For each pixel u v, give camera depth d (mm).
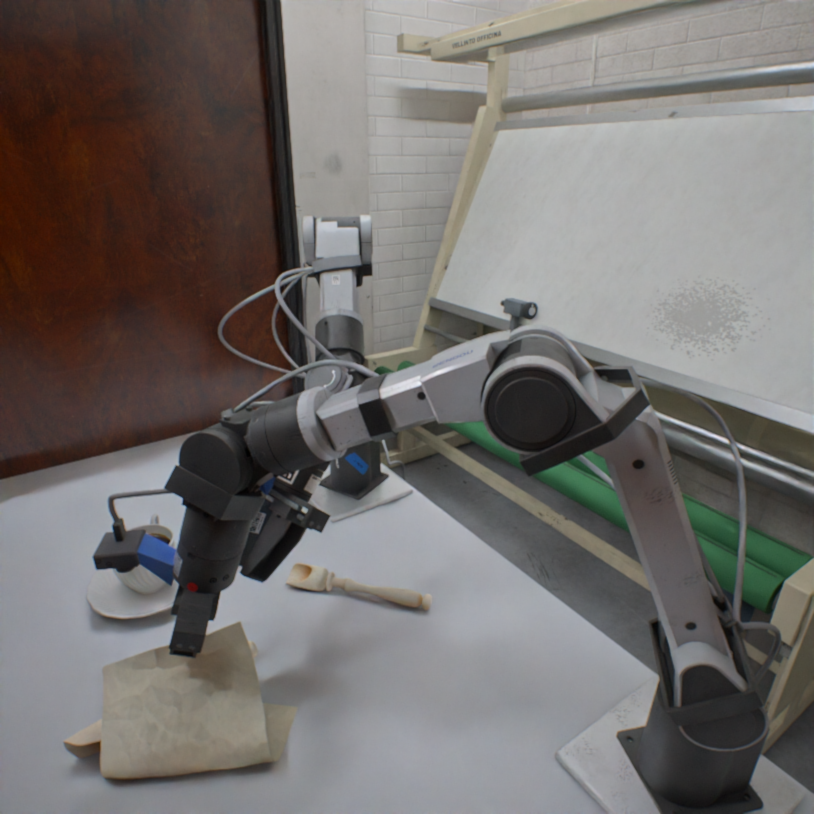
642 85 1836
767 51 1776
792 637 1140
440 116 2462
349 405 404
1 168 850
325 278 692
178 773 494
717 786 453
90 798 483
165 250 1021
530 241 2126
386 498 913
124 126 922
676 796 460
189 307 1078
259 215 1094
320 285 693
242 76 995
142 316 1036
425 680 598
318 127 2101
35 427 996
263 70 1011
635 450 359
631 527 384
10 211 874
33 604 704
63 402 1008
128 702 529
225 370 1160
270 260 1136
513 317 2068
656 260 1708
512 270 2169
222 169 1029
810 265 1378
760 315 1448
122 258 986
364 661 622
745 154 1556
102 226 952
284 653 633
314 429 411
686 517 373
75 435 1038
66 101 867
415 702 574
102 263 971
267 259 1132
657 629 495
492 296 2226
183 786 494
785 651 1335
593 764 501
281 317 1190
